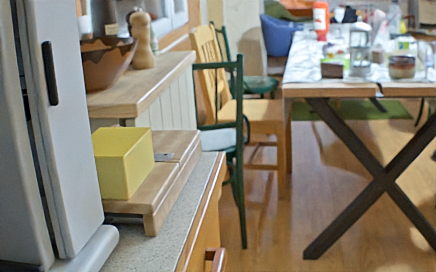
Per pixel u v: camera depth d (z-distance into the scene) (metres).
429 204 2.457
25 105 0.446
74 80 0.481
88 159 0.512
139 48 1.191
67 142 0.465
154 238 0.575
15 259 0.453
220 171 0.781
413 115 3.985
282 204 2.618
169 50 2.764
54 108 0.440
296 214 2.497
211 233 0.803
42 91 0.420
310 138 3.603
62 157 0.454
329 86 1.896
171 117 1.185
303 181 2.884
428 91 1.826
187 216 0.625
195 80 3.524
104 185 0.574
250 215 2.524
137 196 0.587
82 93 0.499
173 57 1.343
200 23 3.737
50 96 0.426
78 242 0.481
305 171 3.025
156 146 0.757
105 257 0.508
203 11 3.992
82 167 0.497
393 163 1.945
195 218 0.618
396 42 2.497
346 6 7.126
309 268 2.017
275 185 2.859
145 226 0.574
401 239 2.160
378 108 4.078
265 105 2.815
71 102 0.474
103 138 0.626
